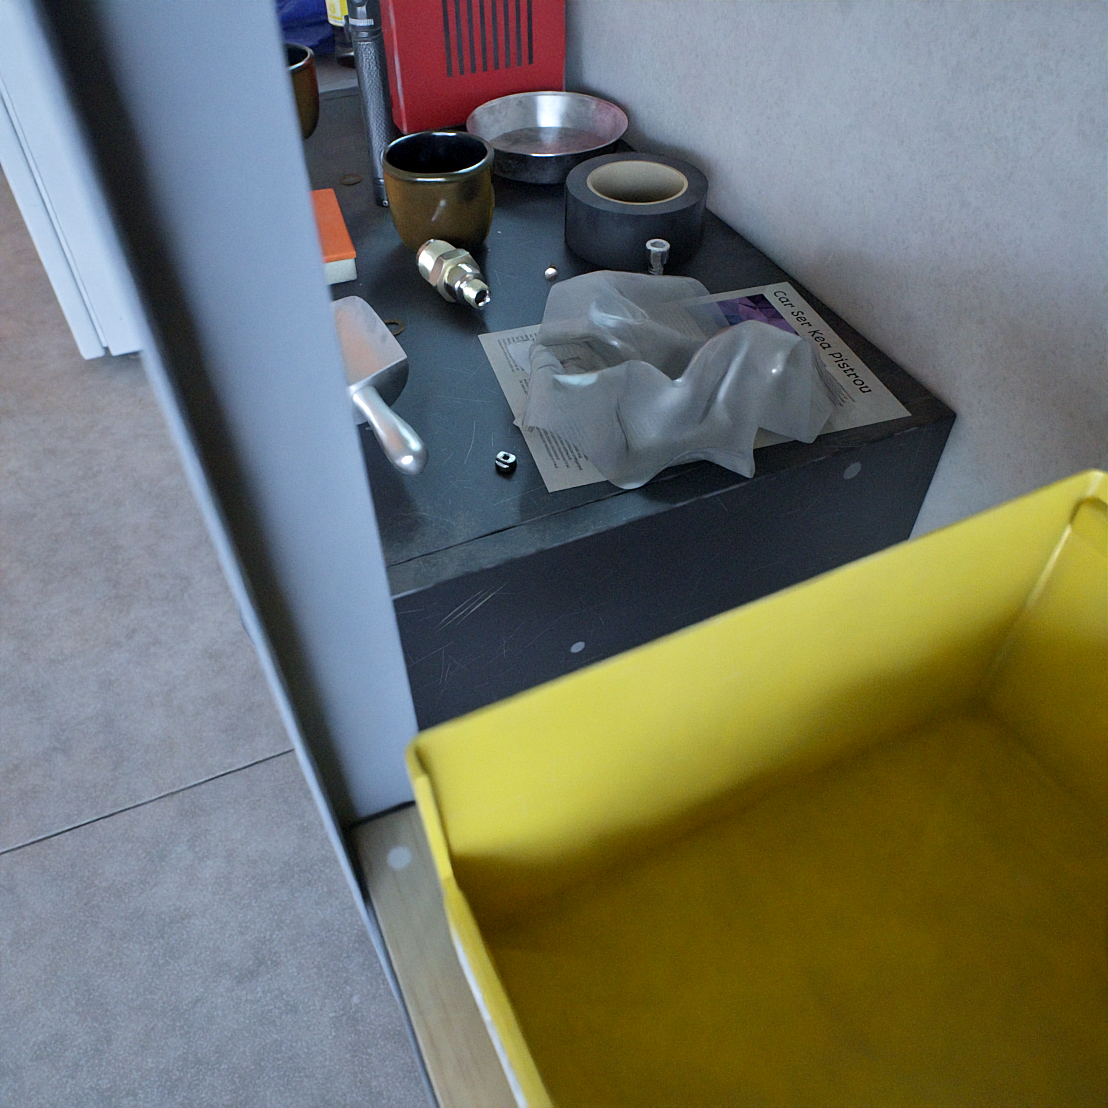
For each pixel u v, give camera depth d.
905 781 0.347
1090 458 0.526
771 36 0.668
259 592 0.246
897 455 0.610
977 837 0.331
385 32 0.848
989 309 0.561
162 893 1.307
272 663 0.216
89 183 0.130
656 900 0.316
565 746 0.252
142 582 1.721
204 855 1.347
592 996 0.295
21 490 1.902
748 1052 0.282
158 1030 1.179
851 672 0.302
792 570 0.654
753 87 0.707
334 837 0.276
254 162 0.171
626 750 0.269
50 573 1.739
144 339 0.149
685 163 0.765
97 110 0.155
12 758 1.461
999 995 0.293
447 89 0.884
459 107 0.901
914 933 0.307
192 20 0.151
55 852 1.350
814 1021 0.288
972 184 0.543
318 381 0.209
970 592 0.302
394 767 0.329
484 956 0.241
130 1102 1.120
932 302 0.604
